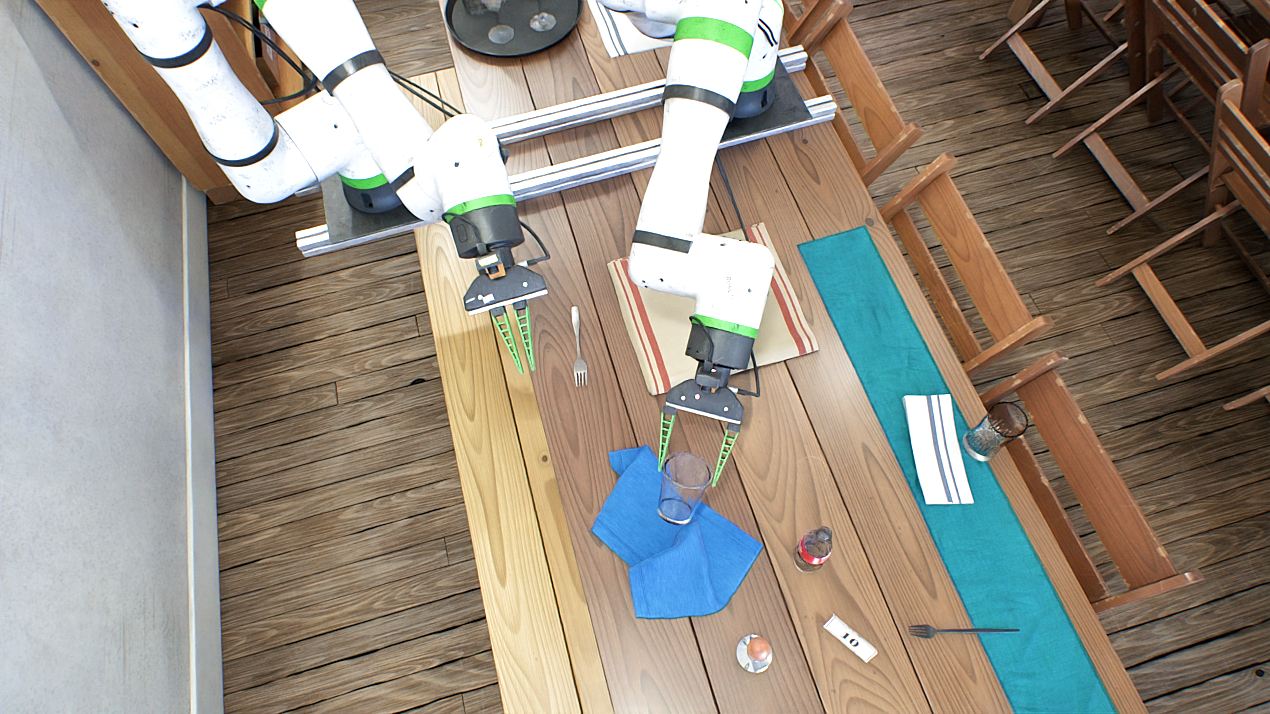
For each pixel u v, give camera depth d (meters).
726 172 1.690
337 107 1.411
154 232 2.270
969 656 1.228
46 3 1.938
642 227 1.188
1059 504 1.421
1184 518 2.073
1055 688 1.202
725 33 1.135
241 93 1.248
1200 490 2.106
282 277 2.521
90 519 1.644
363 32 1.132
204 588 1.993
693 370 1.458
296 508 2.164
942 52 2.890
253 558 2.103
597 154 1.672
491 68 1.858
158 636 1.769
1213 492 2.103
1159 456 2.154
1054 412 1.428
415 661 1.970
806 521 1.335
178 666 1.814
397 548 2.103
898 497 1.349
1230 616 1.957
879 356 1.474
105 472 1.738
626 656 1.245
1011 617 1.252
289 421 2.286
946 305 1.634
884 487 1.358
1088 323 2.351
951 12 2.986
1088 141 2.575
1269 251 2.448
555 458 1.402
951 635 1.243
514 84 1.831
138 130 2.342
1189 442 2.169
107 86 2.223
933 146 2.685
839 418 1.420
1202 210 2.527
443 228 2.030
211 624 1.980
